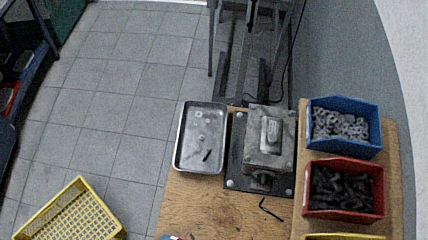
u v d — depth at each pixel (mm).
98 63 2276
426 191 455
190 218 911
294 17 2170
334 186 529
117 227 1766
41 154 1968
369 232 518
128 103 2116
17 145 1997
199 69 2227
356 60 909
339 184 537
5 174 1881
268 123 878
